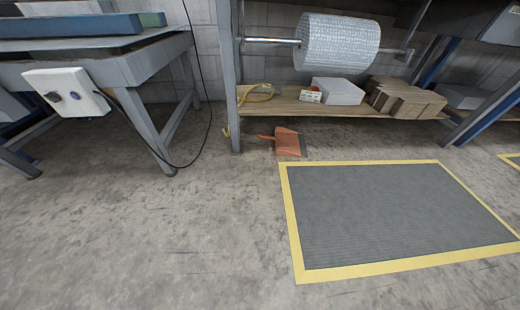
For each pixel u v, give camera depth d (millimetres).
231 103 721
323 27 528
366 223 667
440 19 721
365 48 565
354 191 791
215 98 1436
